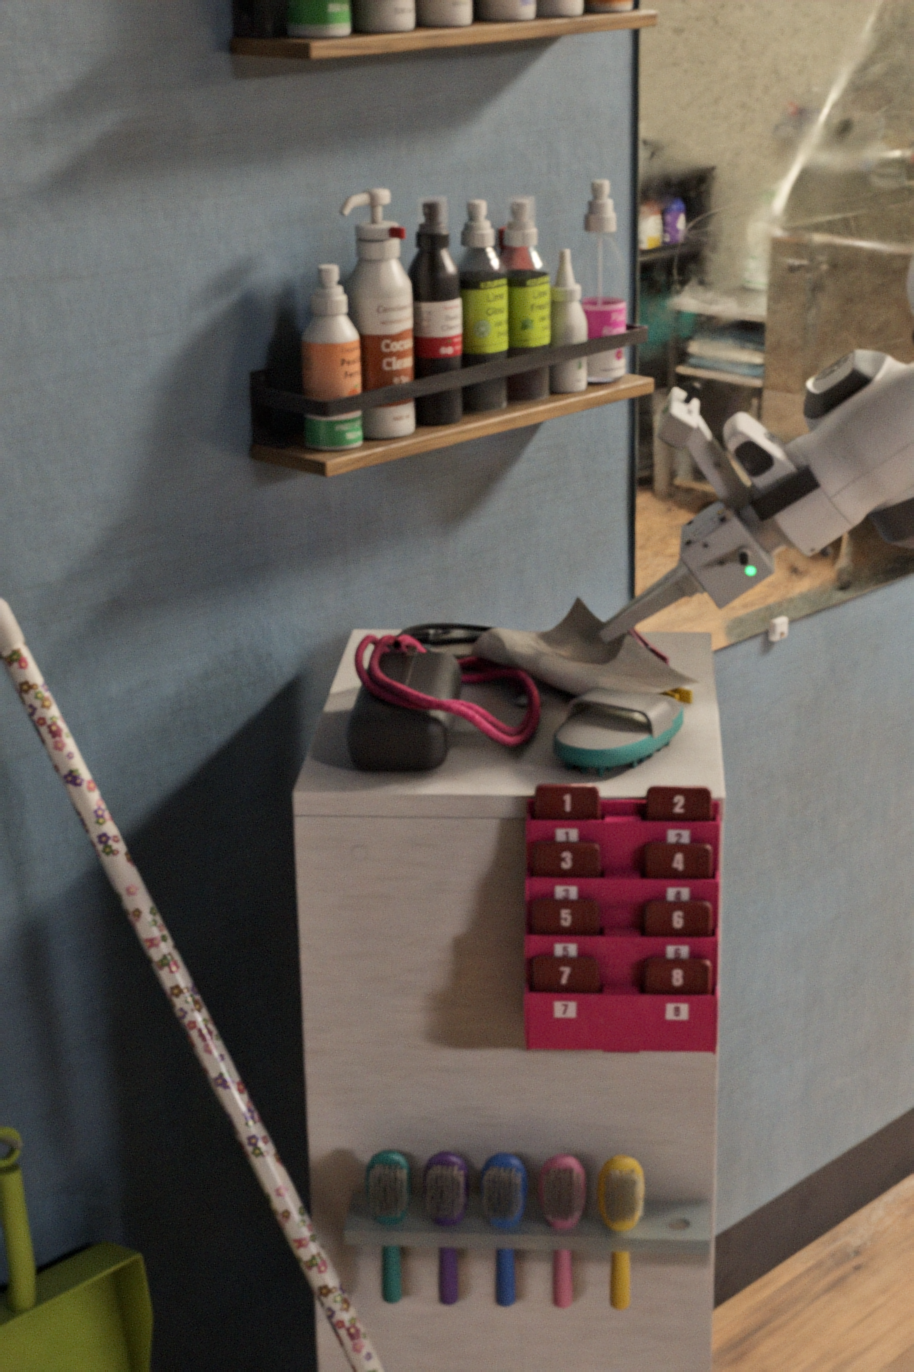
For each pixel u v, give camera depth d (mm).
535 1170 1906
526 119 2232
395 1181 1867
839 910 2953
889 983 3082
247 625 2118
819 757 2842
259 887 2204
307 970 1860
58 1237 2119
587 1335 1955
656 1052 1862
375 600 2230
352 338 2017
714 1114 1877
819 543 1967
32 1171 2079
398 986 1859
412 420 2091
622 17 2148
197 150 1958
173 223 1957
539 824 1781
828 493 1935
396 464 2209
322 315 2012
